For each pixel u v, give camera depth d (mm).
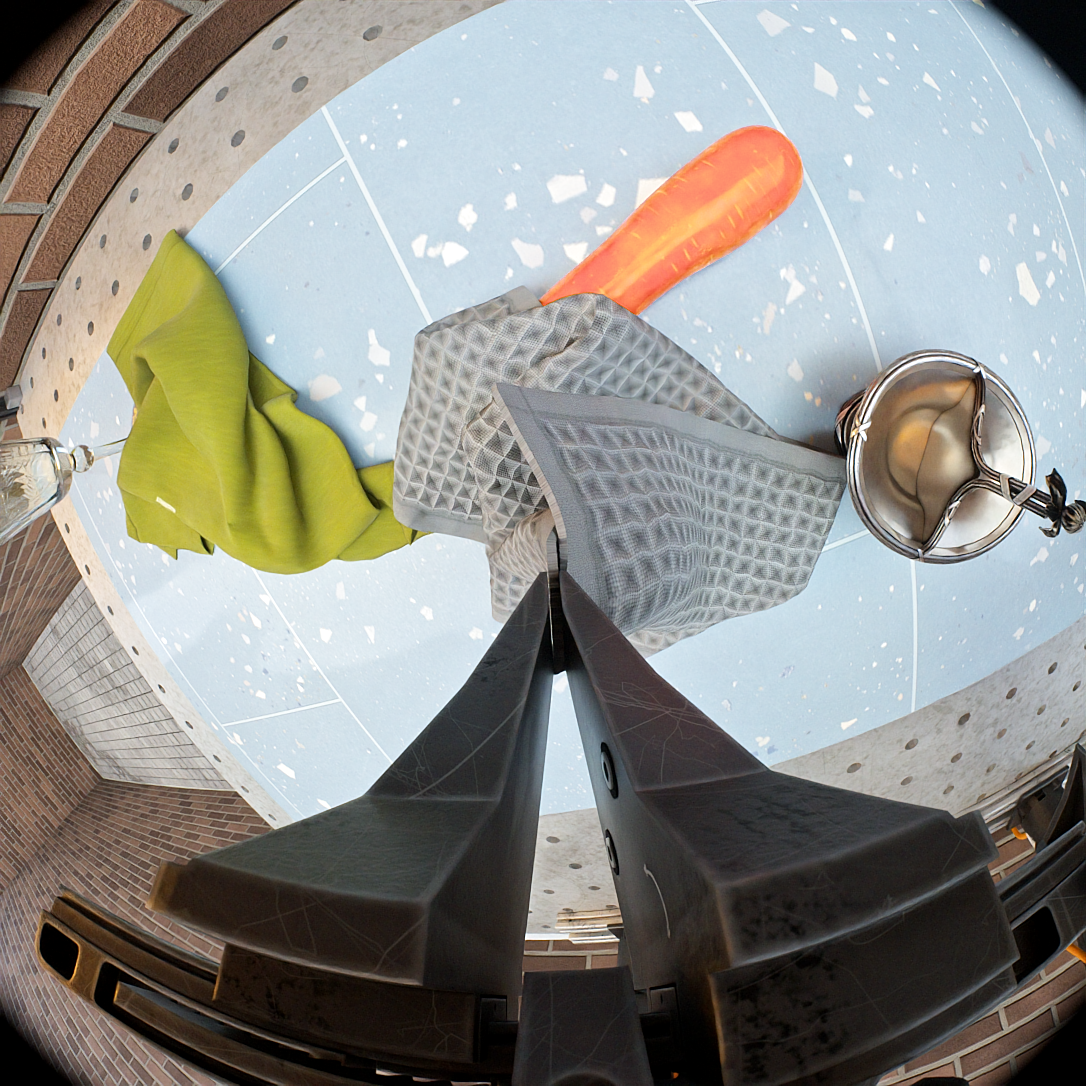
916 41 79
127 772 2693
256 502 221
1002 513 143
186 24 102
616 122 146
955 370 126
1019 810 235
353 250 187
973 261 132
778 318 171
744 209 127
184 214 183
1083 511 71
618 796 54
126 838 1930
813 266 158
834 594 218
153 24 83
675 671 253
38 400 260
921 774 263
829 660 234
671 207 133
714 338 181
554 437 117
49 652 2242
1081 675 201
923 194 126
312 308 201
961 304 144
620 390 174
